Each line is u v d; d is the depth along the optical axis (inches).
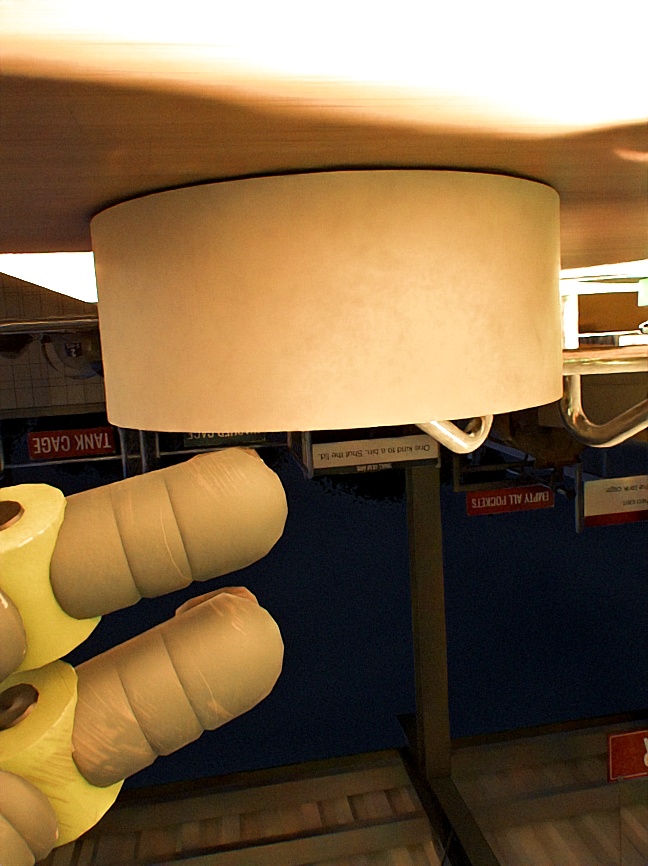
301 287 4.95
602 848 164.40
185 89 3.22
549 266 5.88
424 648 159.58
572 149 4.77
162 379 5.44
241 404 5.15
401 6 2.52
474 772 191.96
